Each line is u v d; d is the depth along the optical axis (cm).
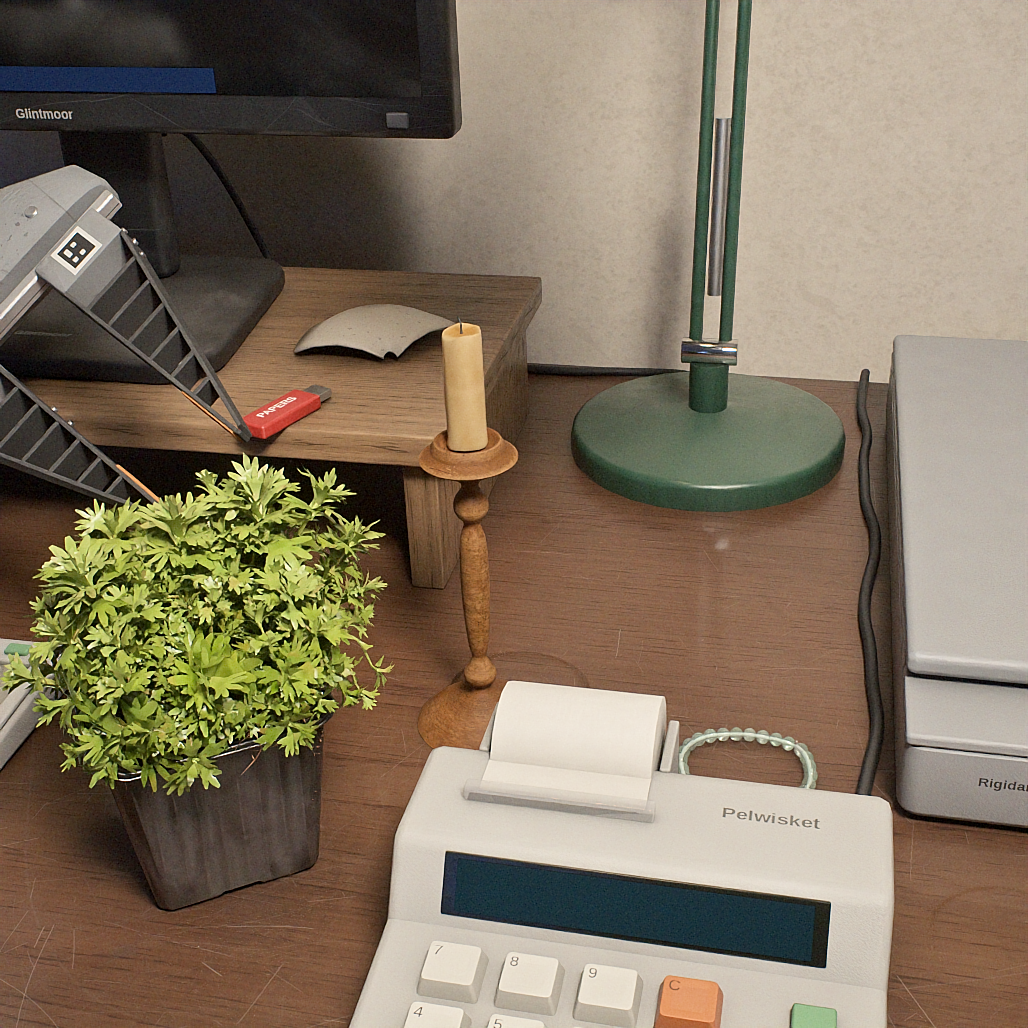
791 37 87.6
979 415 75.2
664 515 78.8
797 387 94.0
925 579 60.6
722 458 80.4
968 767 53.5
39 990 49.5
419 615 70.5
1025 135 87.4
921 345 84.3
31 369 74.9
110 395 72.8
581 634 68.4
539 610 70.5
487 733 52.1
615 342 100.4
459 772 50.1
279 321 81.7
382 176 98.2
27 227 61.2
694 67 89.9
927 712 54.6
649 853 46.1
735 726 61.6
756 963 44.8
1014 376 79.7
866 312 95.2
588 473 83.1
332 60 70.9
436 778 49.9
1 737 59.9
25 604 72.7
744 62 77.6
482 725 60.6
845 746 60.1
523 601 71.3
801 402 87.2
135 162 81.3
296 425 68.7
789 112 89.9
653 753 49.4
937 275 92.9
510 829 47.4
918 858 53.9
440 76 70.2
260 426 67.0
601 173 94.6
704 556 74.7
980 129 87.8
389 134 72.3
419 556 71.8
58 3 72.7
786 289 95.7
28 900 53.5
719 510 78.9
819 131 90.1
